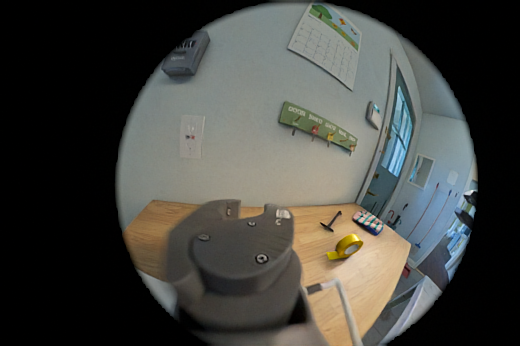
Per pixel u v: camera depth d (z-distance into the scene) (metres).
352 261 0.221
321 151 0.390
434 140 0.826
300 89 0.261
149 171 0.149
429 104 0.656
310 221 0.354
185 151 0.197
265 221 0.065
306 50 0.191
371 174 0.604
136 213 0.136
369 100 0.378
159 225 0.127
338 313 0.102
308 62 0.222
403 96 0.502
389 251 0.261
